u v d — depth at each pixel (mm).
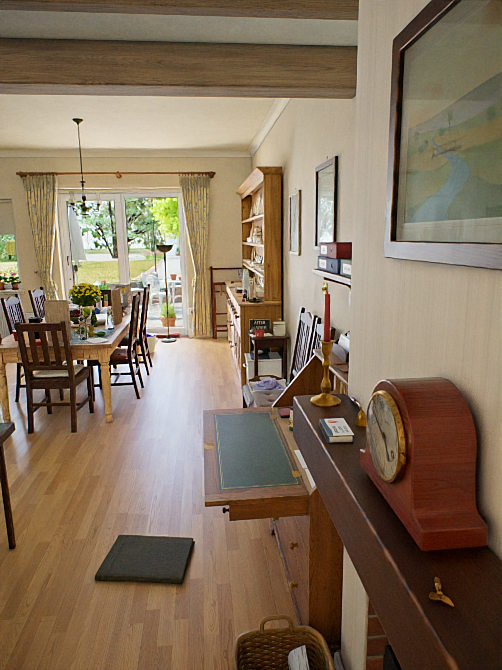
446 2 819
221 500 1673
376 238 1245
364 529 872
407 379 866
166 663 1894
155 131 6013
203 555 2533
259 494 1707
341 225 2944
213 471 1881
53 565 2473
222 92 2489
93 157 7297
